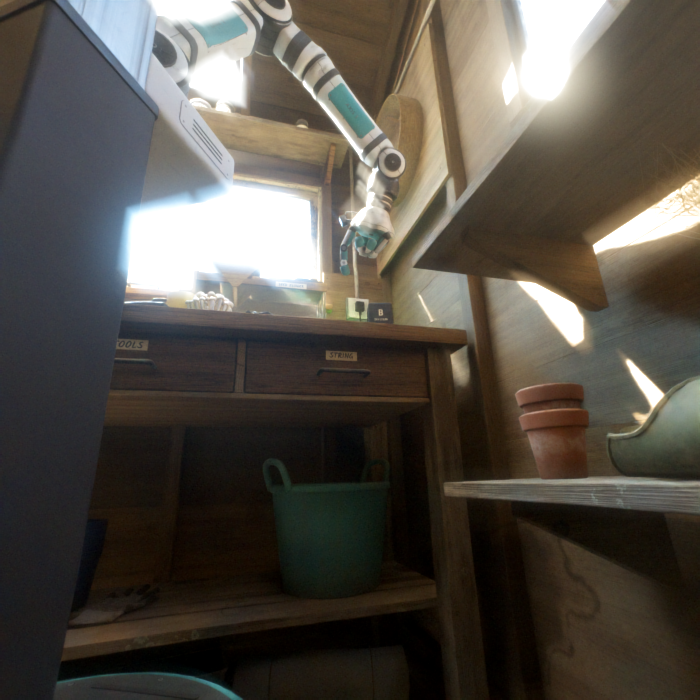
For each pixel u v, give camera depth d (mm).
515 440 869
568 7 772
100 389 332
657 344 579
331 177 1843
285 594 915
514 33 919
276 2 801
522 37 901
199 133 577
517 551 825
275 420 1130
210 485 1299
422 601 847
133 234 388
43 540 276
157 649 920
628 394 618
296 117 1836
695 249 539
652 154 462
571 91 381
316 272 1646
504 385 917
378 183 896
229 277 1208
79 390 314
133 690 505
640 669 583
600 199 535
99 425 327
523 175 486
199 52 688
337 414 1058
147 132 424
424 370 959
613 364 647
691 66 364
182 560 1212
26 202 292
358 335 884
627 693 600
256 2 781
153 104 436
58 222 314
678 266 558
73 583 292
